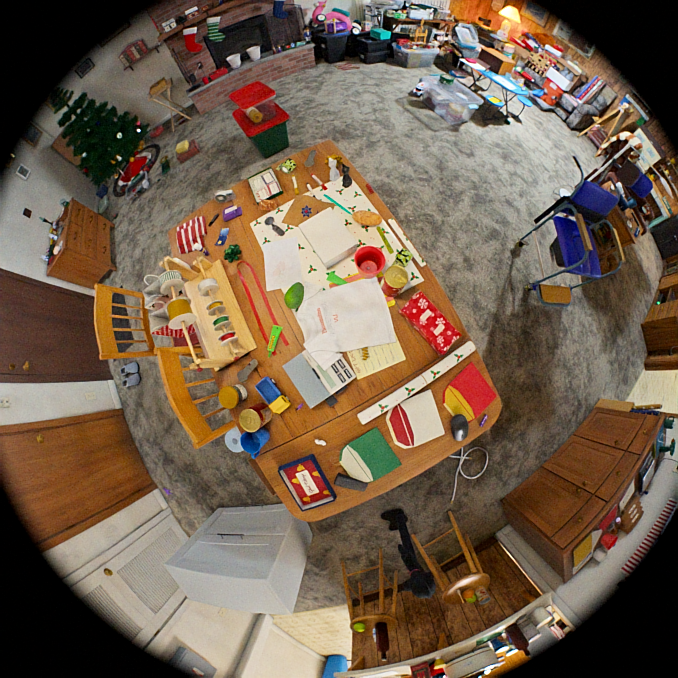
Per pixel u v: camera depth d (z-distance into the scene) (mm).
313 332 816
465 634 556
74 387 1137
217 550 911
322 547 1384
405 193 1703
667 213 1045
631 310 1473
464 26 1237
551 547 670
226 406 717
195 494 1469
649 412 757
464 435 735
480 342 1535
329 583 1323
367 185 896
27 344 747
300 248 870
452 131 1795
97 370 1466
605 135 1491
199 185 1824
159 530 1188
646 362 1348
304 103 1920
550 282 1564
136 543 903
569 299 1379
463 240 1635
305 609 1270
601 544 488
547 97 1629
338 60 2036
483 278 1592
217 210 916
